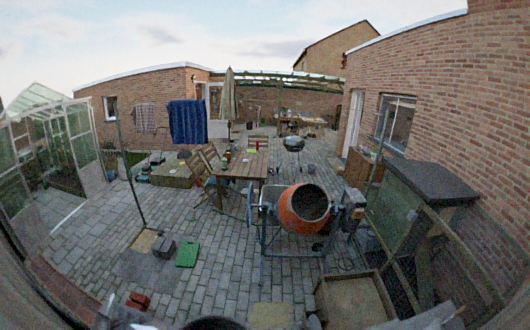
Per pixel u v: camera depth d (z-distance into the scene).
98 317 0.399
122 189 2.978
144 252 1.825
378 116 3.296
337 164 4.815
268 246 2.153
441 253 1.366
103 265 1.412
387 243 1.469
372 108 3.371
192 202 2.887
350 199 1.390
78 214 2.029
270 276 1.738
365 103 3.672
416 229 1.186
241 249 2.074
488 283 0.331
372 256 1.922
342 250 2.081
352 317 1.084
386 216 1.569
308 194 1.718
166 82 4.316
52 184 2.445
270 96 9.594
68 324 0.334
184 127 1.618
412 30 1.729
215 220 2.533
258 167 2.598
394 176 1.483
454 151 1.374
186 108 1.552
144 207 2.589
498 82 0.622
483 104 0.885
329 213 1.469
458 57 1.069
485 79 0.780
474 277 0.779
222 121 6.381
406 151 2.322
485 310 0.440
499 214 0.689
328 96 9.437
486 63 0.702
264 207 1.480
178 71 4.199
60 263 1.113
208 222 2.479
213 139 6.481
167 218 2.440
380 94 3.104
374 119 3.333
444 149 1.541
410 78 2.070
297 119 6.910
